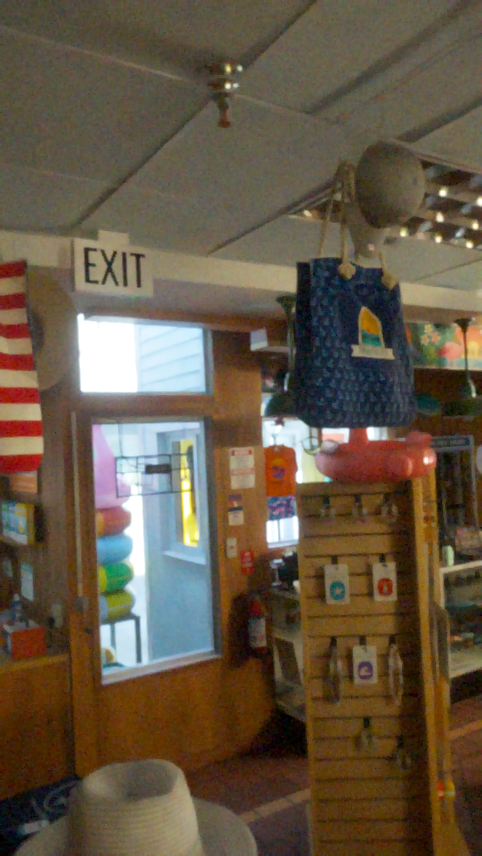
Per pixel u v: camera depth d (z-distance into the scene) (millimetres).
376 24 1322
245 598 4112
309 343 1537
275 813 3418
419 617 2395
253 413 4289
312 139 1803
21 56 1366
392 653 2502
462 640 5411
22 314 1017
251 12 1262
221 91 1411
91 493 3675
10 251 2409
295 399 1532
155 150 1821
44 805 1919
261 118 1673
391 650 2466
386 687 2499
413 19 1311
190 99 1564
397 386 1660
